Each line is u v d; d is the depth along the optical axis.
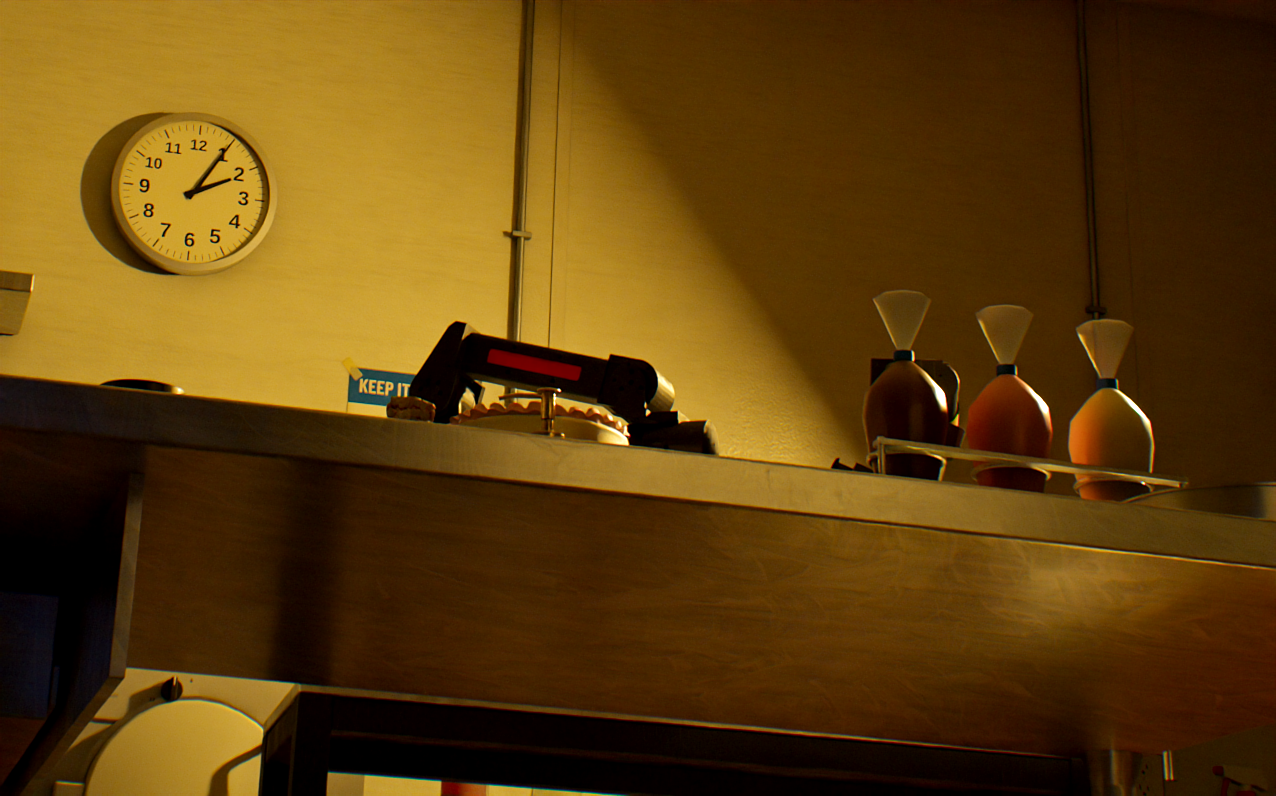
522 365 3.129
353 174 5.064
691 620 2.372
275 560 2.231
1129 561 2.069
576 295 5.077
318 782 2.814
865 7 5.480
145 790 3.822
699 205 5.214
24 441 1.905
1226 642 2.333
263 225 4.936
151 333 4.848
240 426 1.914
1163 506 2.295
